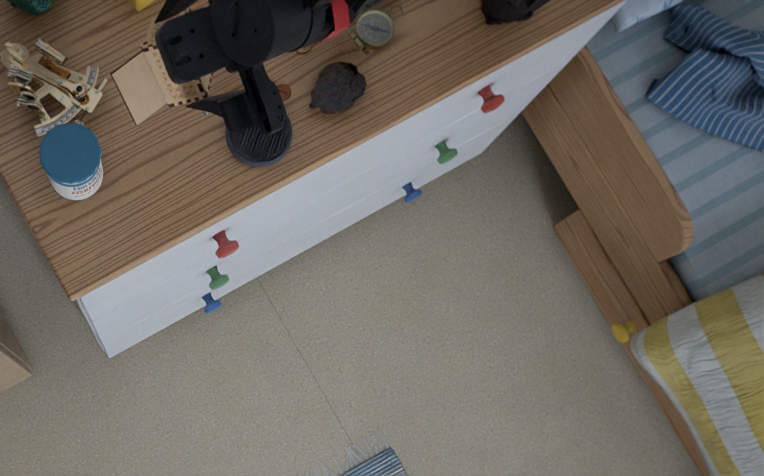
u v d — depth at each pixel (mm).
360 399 1991
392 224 2030
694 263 1683
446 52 1254
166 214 1224
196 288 1677
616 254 1828
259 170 1232
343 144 1238
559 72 1701
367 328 2006
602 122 1660
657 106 1711
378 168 1527
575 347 2012
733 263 1684
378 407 1990
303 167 1234
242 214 1317
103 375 1984
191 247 1342
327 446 1979
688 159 1701
